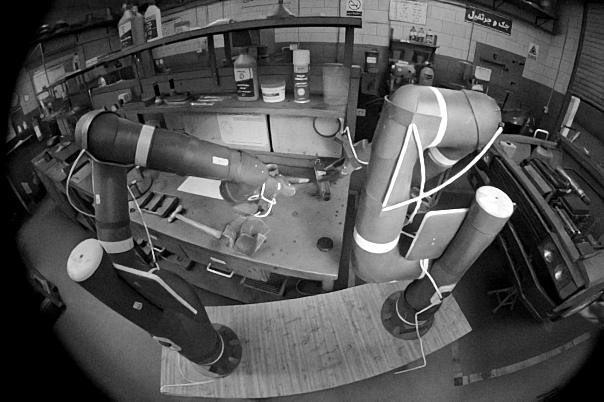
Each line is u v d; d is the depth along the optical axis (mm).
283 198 1033
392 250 468
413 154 321
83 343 617
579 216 847
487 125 306
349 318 673
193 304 400
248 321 636
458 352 989
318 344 588
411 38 2724
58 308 701
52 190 1205
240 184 544
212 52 934
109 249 354
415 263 493
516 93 2923
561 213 872
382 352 560
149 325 269
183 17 2947
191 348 364
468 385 770
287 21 664
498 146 1537
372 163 377
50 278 867
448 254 423
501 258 1596
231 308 668
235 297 1167
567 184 1064
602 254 514
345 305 717
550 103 2484
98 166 366
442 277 445
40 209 1491
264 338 590
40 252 1008
